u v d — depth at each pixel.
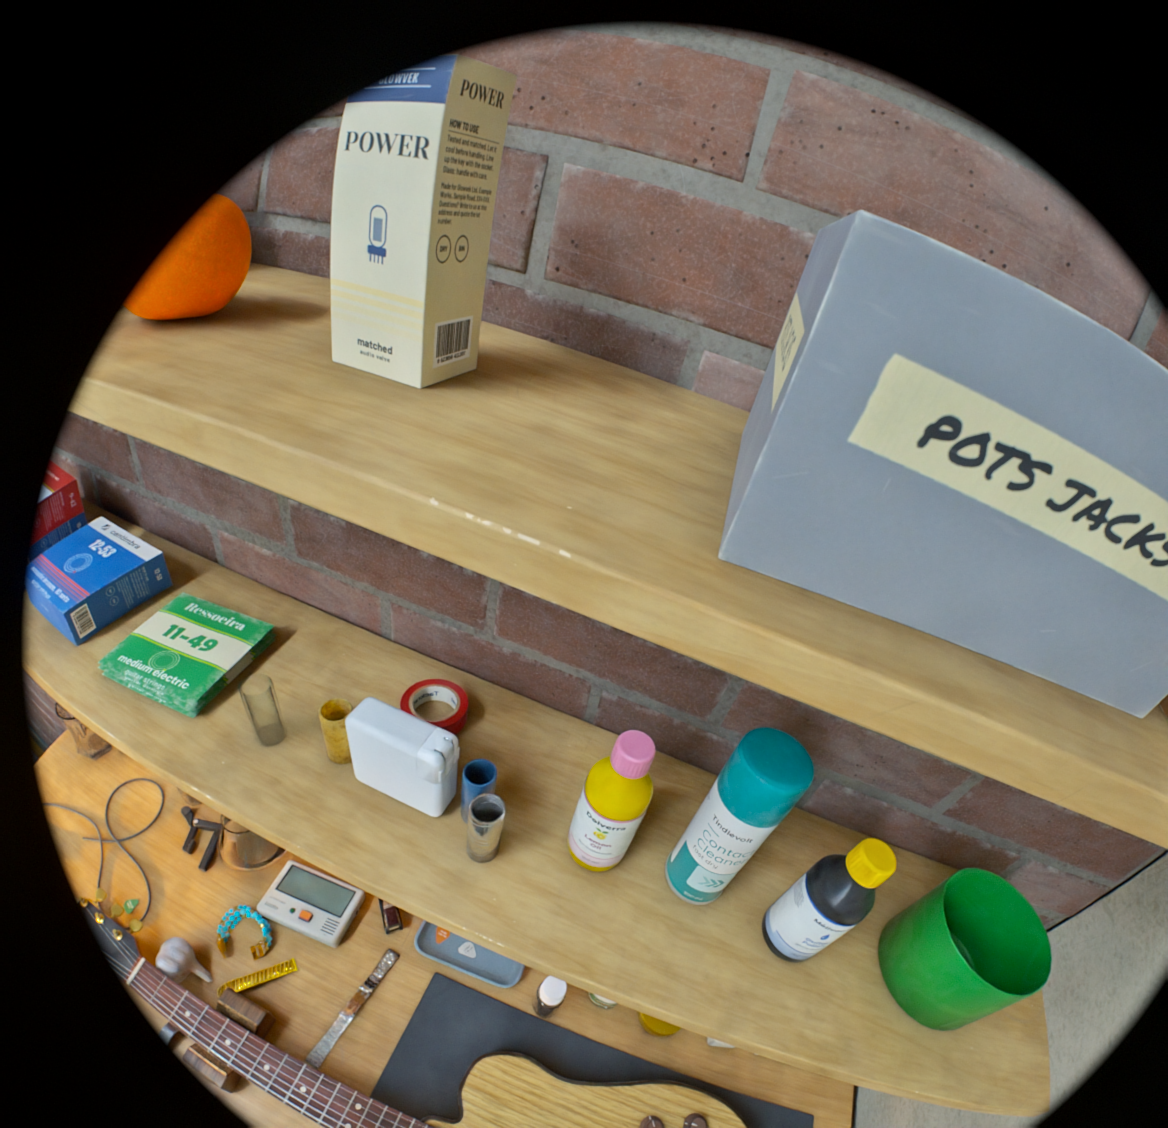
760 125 0.237
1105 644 0.162
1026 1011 0.406
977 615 0.167
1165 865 0.422
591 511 0.177
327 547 0.490
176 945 0.548
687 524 0.188
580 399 0.257
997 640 0.171
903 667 0.157
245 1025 0.522
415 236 0.182
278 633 0.503
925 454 0.142
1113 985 0.417
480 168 0.188
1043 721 0.156
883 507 0.153
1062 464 0.134
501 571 0.165
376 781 0.405
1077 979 0.465
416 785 0.389
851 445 0.145
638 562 0.161
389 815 0.405
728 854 0.365
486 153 0.186
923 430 0.138
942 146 0.218
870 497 0.152
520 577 0.164
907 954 0.383
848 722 0.446
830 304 0.125
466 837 0.410
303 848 0.367
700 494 0.210
